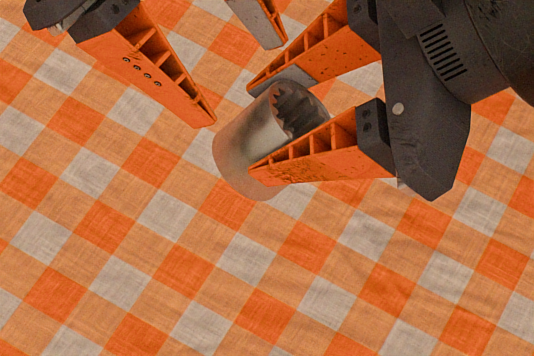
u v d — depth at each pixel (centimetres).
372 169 68.0
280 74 73.6
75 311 98.2
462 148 66.0
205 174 106.3
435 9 64.5
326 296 101.0
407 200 106.7
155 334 97.7
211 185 105.7
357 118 67.4
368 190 106.9
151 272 100.7
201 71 112.1
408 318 100.5
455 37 64.7
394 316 100.5
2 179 104.1
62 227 102.2
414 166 63.8
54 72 110.5
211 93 110.9
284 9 116.8
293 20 116.2
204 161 107.0
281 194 105.9
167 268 101.1
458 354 99.1
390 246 104.1
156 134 108.0
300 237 103.8
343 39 71.7
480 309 101.5
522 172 109.3
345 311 100.4
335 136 68.1
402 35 67.6
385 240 104.3
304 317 99.7
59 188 104.2
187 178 105.9
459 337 99.9
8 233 101.4
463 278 103.0
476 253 104.4
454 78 65.4
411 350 98.9
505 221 106.4
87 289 99.3
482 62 64.6
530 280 103.4
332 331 99.3
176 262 101.4
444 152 64.9
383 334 99.5
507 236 105.6
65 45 112.2
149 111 109.2
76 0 66.0
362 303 100.9
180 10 115.6
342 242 103.9
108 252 101.3
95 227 102.5
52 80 110.0
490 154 110.1
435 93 65.0
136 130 108.0
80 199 103.8
